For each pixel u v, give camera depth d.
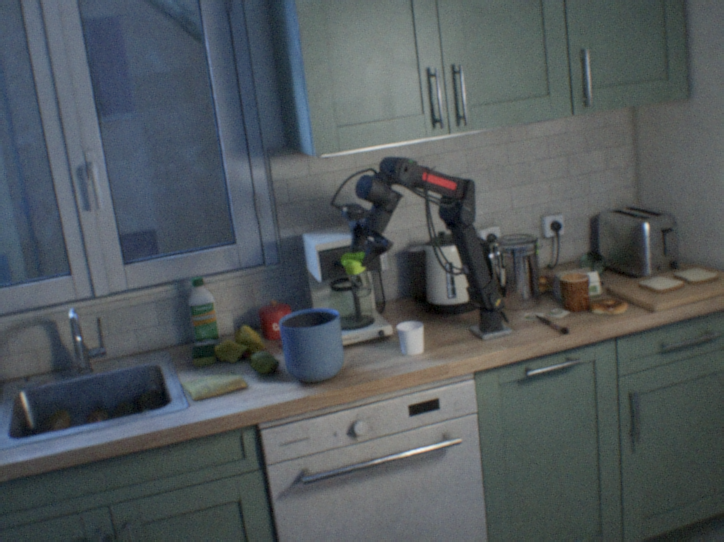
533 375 2.548
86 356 2.651
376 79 2.514
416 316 2.818
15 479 2.165
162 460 2.277
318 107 2.472
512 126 2.714
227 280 2.825
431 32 2.525
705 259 2.912
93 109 2.615
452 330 2.656
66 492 2.218
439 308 2.794
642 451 2.736
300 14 2.405
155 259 2.769
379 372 2.409
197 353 2.627
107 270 2.722
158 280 2.776
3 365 2.668
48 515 2.208
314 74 2.450
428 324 2.732
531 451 2.609
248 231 2.830
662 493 2.796
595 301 2.653
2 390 2.591
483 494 2.562
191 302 2.728
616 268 2.983
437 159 2.955
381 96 2.528
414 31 2.517
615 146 3.147
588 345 2.584
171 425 2.229
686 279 2.736
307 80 2.448
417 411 2.435
